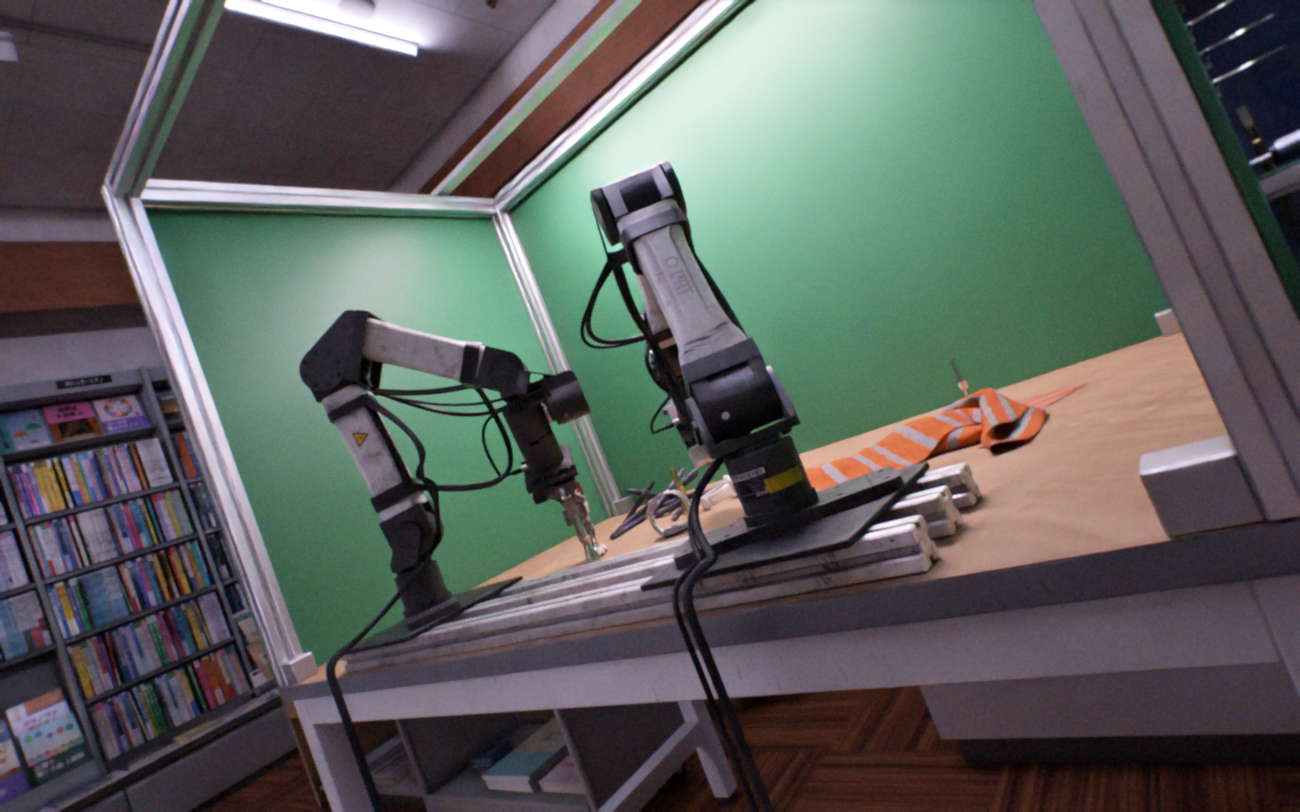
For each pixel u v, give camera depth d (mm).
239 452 1197
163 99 985
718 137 1424
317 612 1203
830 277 1335
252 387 1249
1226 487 321
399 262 1578
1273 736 1161
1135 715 1254
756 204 1401
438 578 956
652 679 594
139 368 4379
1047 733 1354
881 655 456
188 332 1202
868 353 1318
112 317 4558
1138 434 548
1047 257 1107
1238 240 300
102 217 4396
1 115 3404
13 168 3773
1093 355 1095
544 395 978
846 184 1281
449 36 4124
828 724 1893
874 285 1286
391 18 3801
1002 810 1312
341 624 1225
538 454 988
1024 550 401
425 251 1644
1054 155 1075
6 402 3861
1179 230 313
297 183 4994
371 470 951
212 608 4212
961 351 1215
